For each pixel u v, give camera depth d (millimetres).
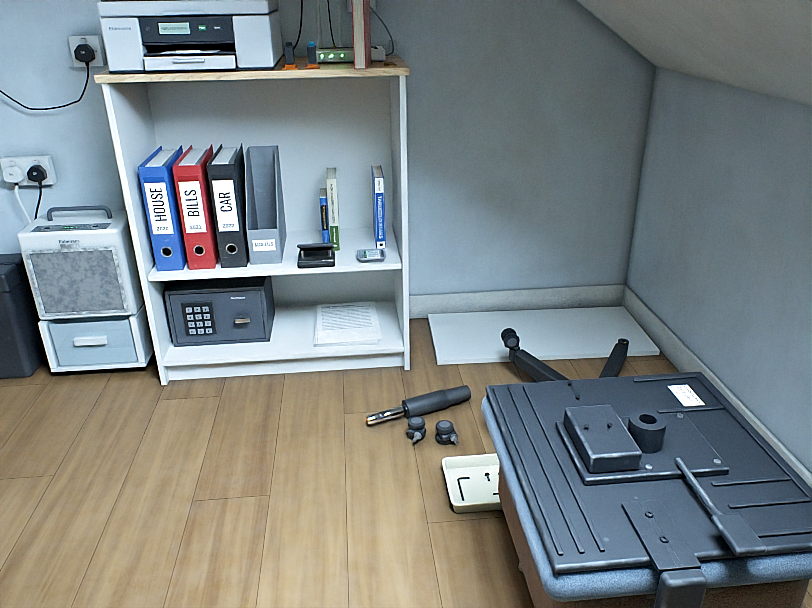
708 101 1948
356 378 2179
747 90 1759
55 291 2067
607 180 2413
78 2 2010
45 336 2122
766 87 1624
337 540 1544
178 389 2133
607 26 2184
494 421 1263
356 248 2186
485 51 2184
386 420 1966
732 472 1091
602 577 932
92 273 2054
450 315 2543
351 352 2171
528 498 1046
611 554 939
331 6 2083
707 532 974
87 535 1568
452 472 1747
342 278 2450
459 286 2534
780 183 1646
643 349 2289
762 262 1735
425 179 2346
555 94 2265
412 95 2220
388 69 1798
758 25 1284
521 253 2502
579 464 1093
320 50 1918
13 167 2142
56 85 2101
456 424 1944
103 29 1690
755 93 1726
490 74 2217
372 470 1765
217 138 2196
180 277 2012
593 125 2323
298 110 2184
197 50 1716
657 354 2288
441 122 2267
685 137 2089
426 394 1987
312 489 1701
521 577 1441
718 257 1940
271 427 1943
